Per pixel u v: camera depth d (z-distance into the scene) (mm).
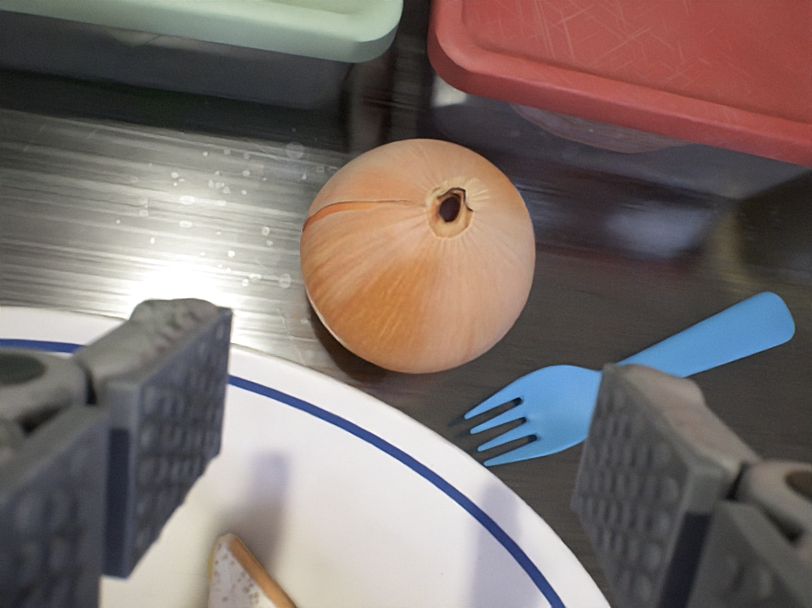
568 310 282
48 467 56
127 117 264
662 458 80
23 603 54
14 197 247
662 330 289
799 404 293
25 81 260
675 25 256
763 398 290
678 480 76
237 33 214
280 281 259
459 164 212
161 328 88
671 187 311
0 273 239
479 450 246
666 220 305
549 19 244
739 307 292
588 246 293
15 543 53
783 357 298
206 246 257
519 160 297
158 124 266
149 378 75
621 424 93
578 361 277
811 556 59
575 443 257
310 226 216
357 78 291
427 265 198
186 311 95
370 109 288
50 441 59
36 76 261
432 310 201
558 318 280
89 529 66
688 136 246
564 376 265
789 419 290
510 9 241
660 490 80
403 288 199
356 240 201
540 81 227
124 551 77
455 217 200
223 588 190
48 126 257
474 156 219
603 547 93
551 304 281
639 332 286
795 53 265
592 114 239
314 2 224
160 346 83
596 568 255
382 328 205
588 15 248
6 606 51
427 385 260
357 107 287
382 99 291
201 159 266
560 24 244
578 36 244
